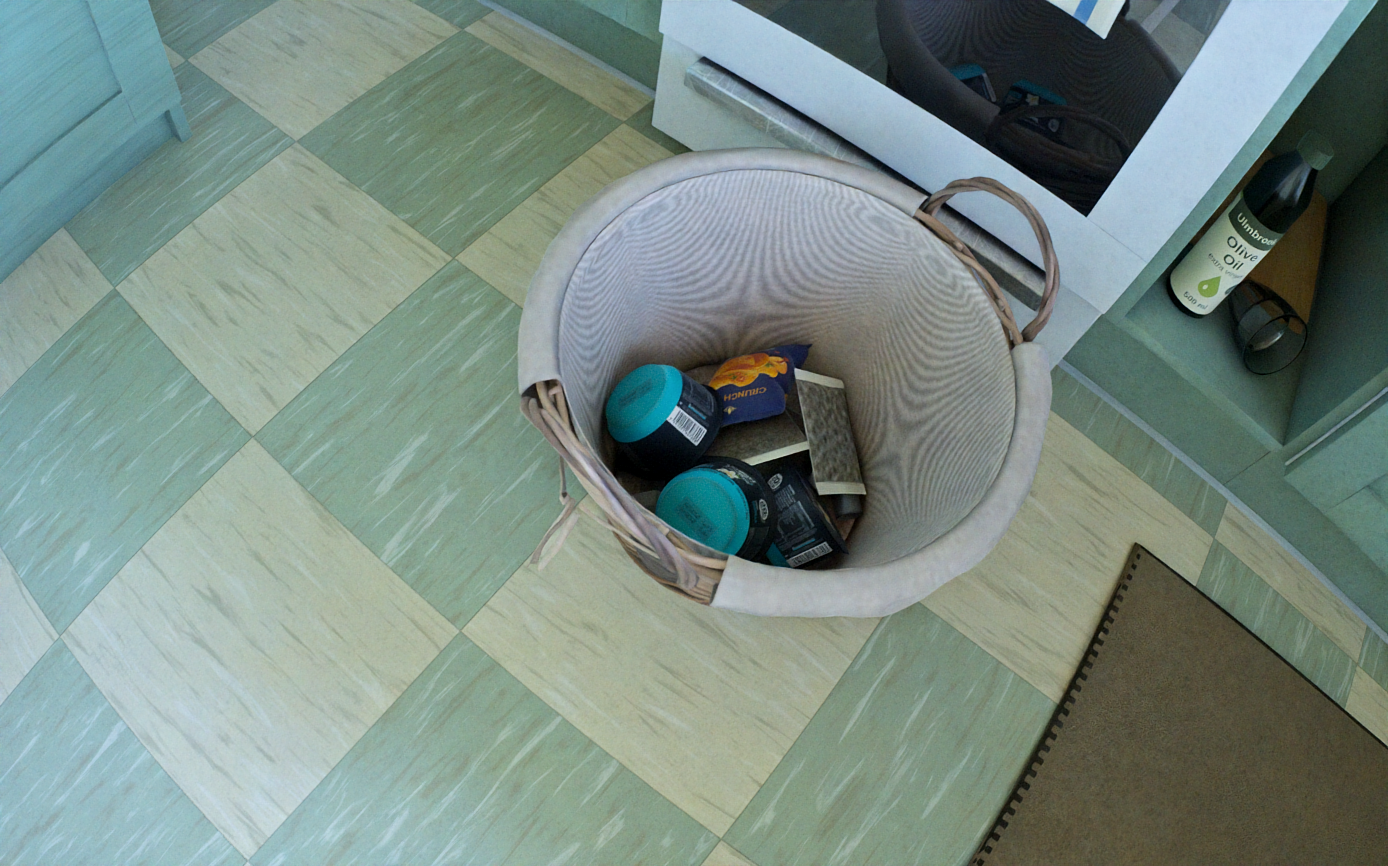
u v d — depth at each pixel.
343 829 0.670
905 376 0.798
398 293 0.929
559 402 0.603
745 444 0.796
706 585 0.655
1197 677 0.803
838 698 0.776
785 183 0.736
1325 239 0.942
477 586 0.790
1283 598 0.869
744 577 0.546
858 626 0.811
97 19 0.746
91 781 0.645
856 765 0.748
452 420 0.866
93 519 0.766
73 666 0.694
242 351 0.875
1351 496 0.710
